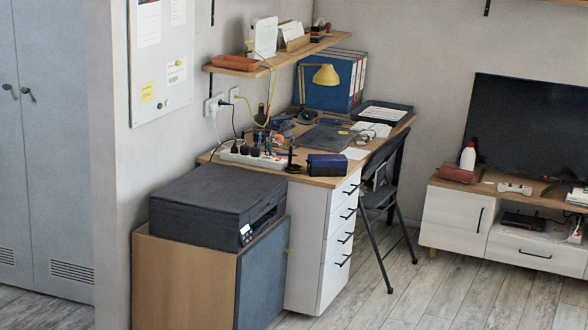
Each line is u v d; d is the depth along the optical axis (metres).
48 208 3.336
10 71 3.129
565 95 3.728
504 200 4.262
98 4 2.612
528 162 3.909
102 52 2.677
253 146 3.320
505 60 3.980
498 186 3.851
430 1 3.995
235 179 3.136
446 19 4.002
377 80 4.248
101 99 2.752
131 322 3.222
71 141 3.161
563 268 3.848
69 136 3.154
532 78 3.968
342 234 3.492
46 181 3.283
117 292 3.069
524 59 3.947
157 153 3.084
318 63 4.067
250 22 3.327
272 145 3.580
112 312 3.118
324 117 3.998
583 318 3.675
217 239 2.909
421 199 4.425
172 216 2.939
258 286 3.121
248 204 2.913
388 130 3.881
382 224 4.498
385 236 4.351
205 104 3.333
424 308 3.652
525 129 3.852
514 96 3.809
